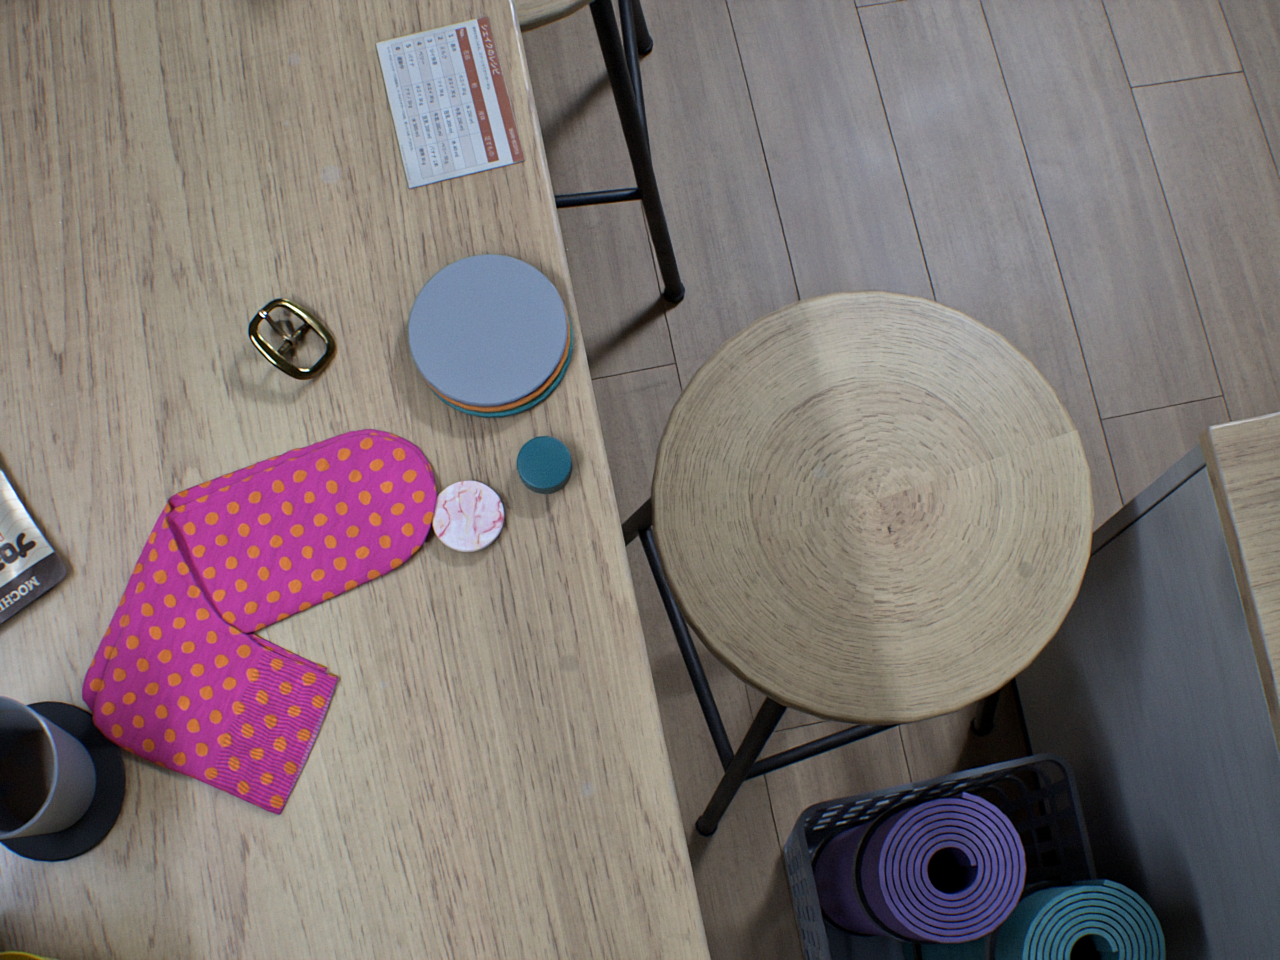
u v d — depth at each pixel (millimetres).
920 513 1279
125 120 1055
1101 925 1277
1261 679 1156
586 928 949
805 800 1903
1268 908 1208
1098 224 2058
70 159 1049
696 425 1293
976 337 1310
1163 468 1991
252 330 1003
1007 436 1293
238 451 1008
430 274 1033
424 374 1004
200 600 978
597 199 1797
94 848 955
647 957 945
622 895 953
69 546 994
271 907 949
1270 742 1157
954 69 2102
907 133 2082
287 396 1016
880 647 1257
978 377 1303
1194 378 2016
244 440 1009
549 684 979
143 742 965
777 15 2116
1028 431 1294
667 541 1273
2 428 1010
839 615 1262
